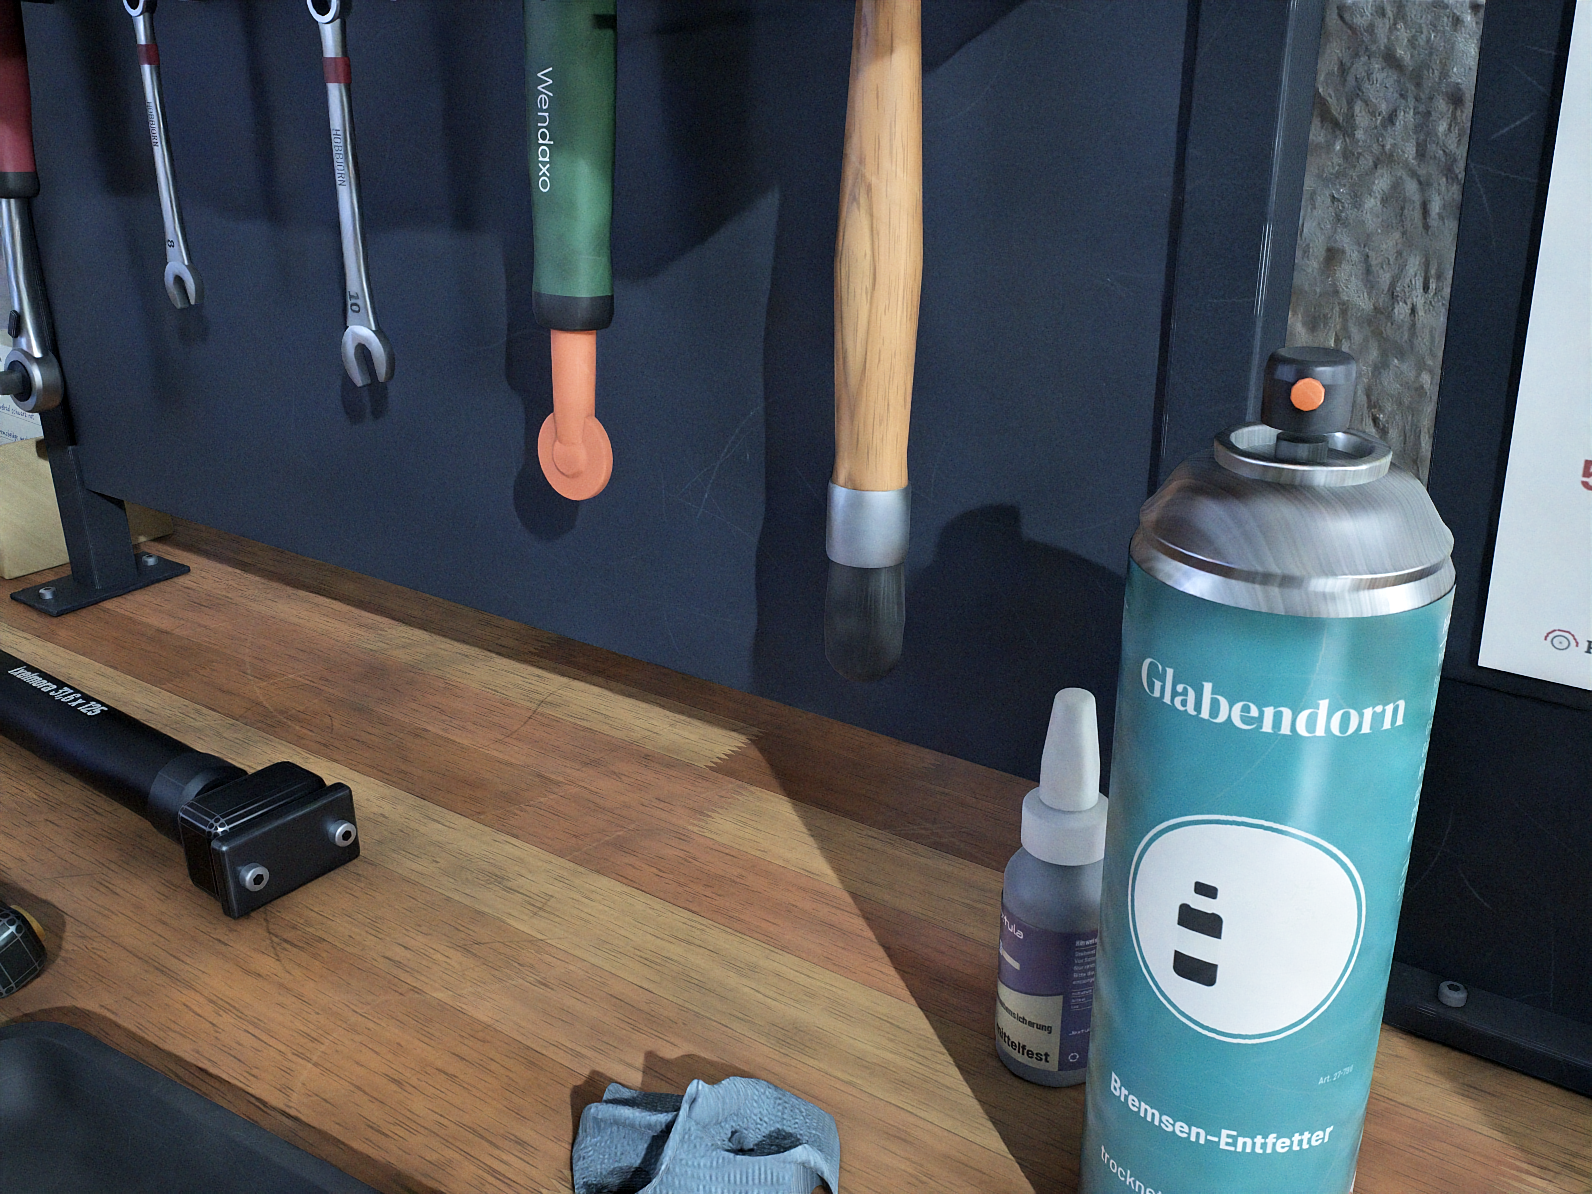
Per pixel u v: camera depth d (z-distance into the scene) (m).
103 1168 0.402
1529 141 0.352
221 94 0.610
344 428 0.632
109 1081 0.406
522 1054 0.448
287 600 0.790
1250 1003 0.310
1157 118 0.388
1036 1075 0.429
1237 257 0.383
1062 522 0.442
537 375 0.553
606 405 0.537
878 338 0.408
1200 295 0.392
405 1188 0.397
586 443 0.488
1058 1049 0.424
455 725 0.652
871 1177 0.400
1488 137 0.357
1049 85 0.402
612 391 0.533
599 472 0.488
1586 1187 0.394
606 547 0.561
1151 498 0.312
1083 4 0.390
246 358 0.658
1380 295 0.515
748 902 0.522
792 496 0.500
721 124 0.469
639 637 0.565
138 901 0.526
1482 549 0.404
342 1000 0.473
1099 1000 0.345
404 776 0.609
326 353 0.623
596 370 0.535
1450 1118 0.418
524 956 0.493
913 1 0.385
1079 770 0.400
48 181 0.707
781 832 0.565
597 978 0.482
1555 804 0.423
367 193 0.577
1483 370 0.382
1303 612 0.277
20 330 0.676
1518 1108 0.422
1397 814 0.300
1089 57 0.393
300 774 0.537
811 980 0.480
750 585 0.524
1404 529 0.280
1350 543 0.277
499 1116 0.423
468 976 0.484
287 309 0.629
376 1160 0.407
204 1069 0.443
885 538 0.428
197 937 0.505
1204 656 0.289
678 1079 0.437
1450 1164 0.402
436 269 0.568
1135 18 0.383
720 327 0.495
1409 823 0.306
